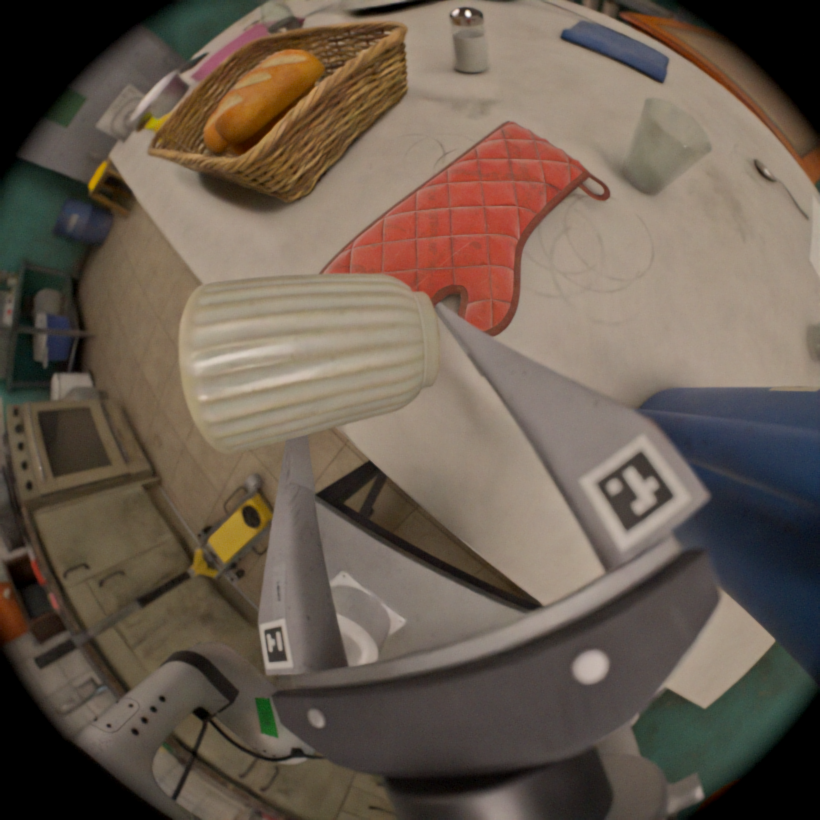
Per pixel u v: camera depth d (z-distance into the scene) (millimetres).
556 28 146
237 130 161
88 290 1429
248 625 1021
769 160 108
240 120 152
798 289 133
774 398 68
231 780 330
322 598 93
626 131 162
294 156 165
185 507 1227
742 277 155
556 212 187
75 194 881
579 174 164
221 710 144
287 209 225
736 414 86
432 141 198
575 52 152
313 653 74
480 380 207
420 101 195
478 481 212
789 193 103
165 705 92
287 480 119
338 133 181
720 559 75
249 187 220
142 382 1245
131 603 652
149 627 643
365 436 224
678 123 144
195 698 125
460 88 187
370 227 195
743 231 147
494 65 176
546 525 205
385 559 399
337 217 217
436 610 393
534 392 74
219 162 139
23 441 513
